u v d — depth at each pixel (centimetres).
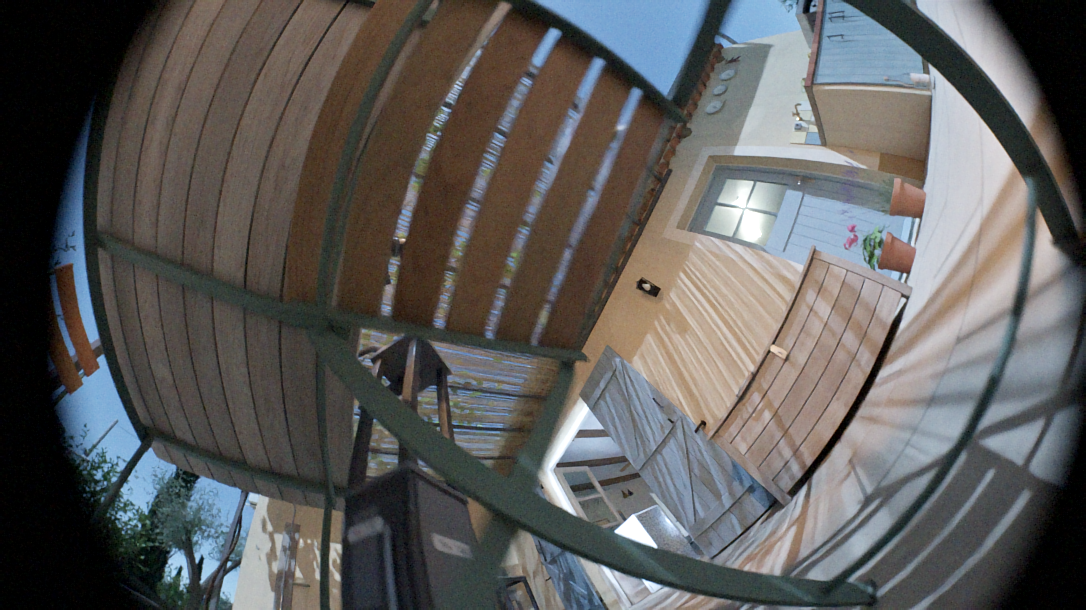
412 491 28.2
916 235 67.8
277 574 93.7
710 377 183.1
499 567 8.9
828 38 68.0
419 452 12.5
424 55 13.3
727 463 146.0
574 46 17.8
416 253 21.0
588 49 18.2
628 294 281.2
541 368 331.3
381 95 28.3
